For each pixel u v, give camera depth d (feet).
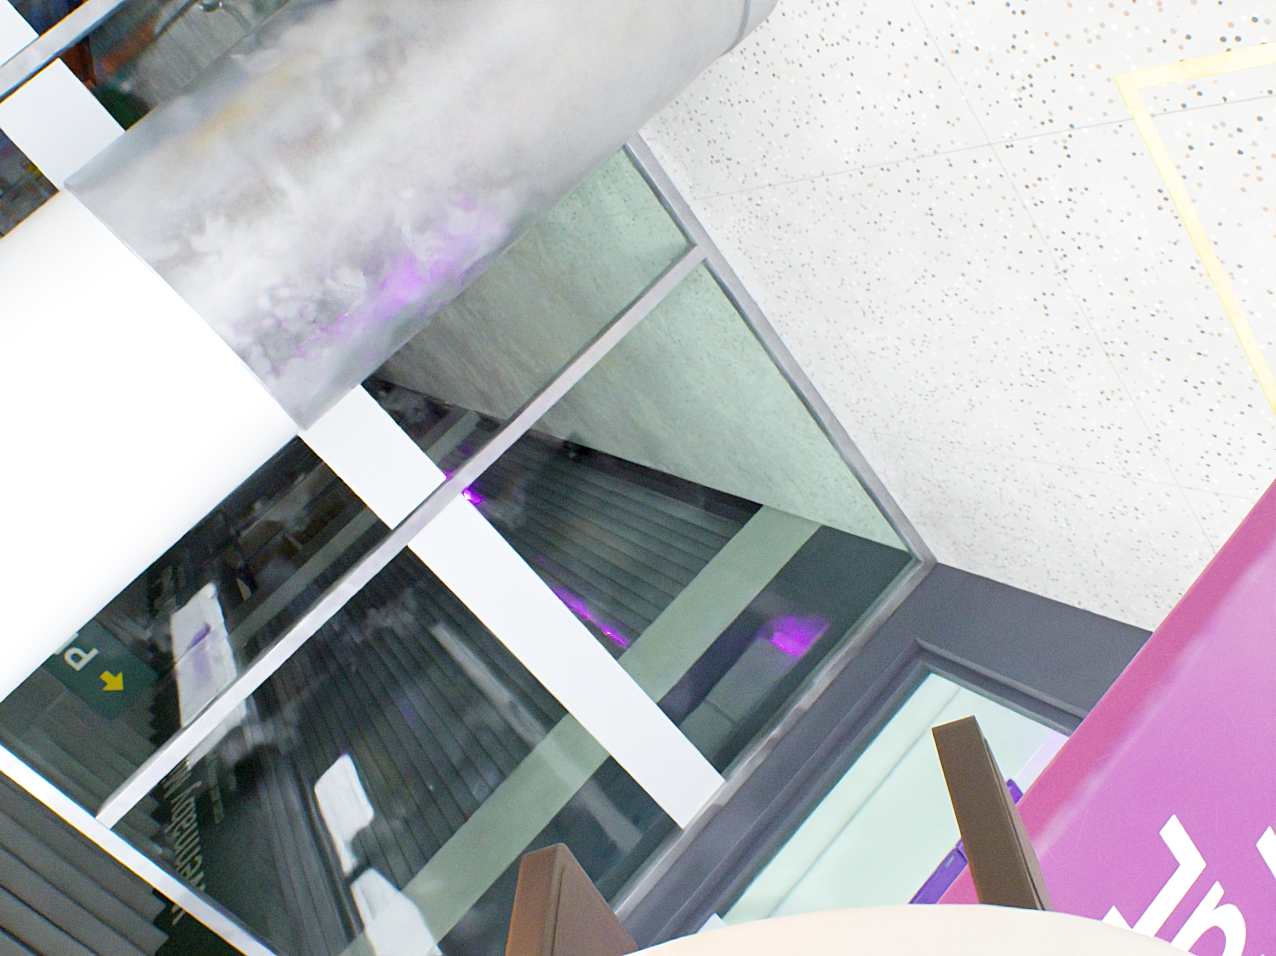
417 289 6.001
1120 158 5.832
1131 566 8.968
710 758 11.937
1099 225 6.326
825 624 12.440
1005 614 10.790
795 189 8.508
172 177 5.341
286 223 5.421
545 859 0.345
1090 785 0.667
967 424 9.242
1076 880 0.671
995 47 5.914
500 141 5.881
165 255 5.253
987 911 0.230
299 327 5.584
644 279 12.356
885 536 12.697
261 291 5.418
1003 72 6.005
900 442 10.487
